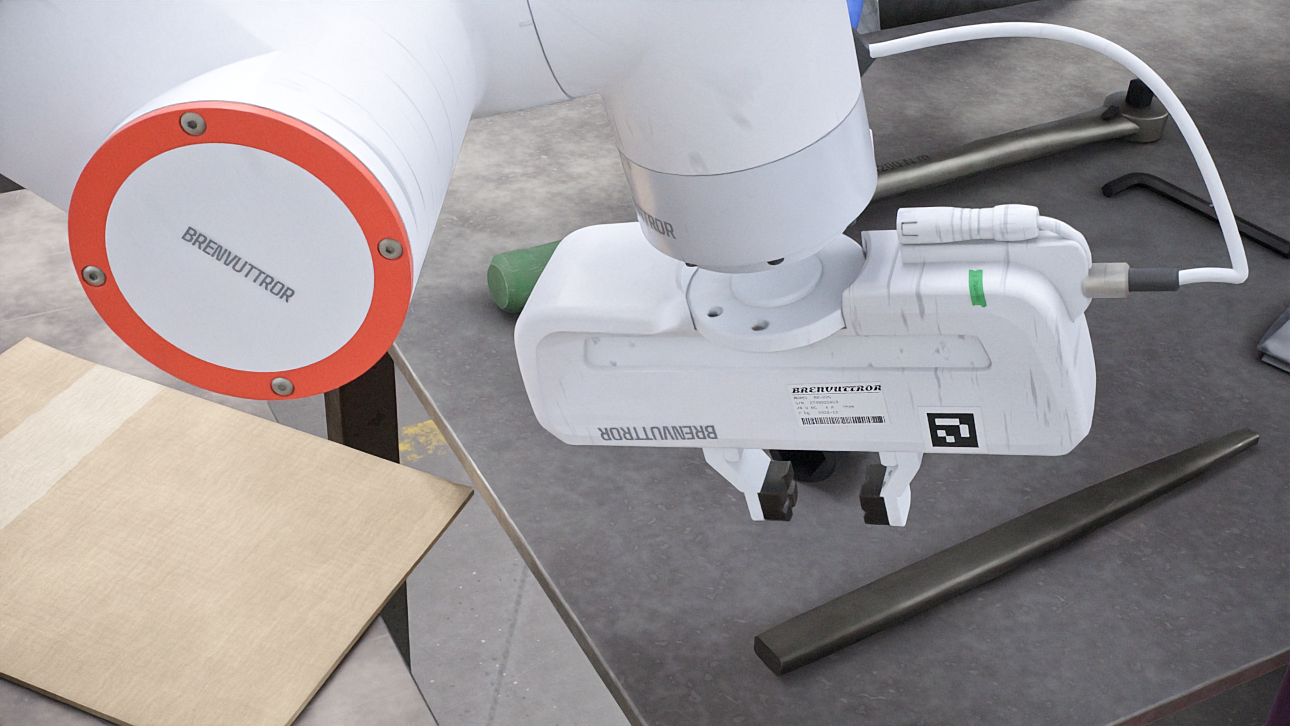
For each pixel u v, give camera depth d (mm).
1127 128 1041
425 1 420
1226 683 669
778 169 468
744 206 475
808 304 524
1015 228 492
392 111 374
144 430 873
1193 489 763
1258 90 1128
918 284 505
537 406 585
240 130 344
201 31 357
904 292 506
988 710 643
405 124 377
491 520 1999
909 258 513
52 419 876
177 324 375
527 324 552
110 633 750
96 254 365
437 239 914
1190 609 696
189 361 381
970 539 710
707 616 679
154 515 817
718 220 479
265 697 722
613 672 650
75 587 773
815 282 529
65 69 348
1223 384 835
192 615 762
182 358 381
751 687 647
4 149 361
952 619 684
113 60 350
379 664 748
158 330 377
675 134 464
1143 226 965
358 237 358
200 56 356
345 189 351
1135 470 757
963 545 706
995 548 705
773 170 468
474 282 879
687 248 493
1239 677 671
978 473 765
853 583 699
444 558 1939
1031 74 1131
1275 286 916
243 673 733
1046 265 499
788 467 605
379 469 857
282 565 792
